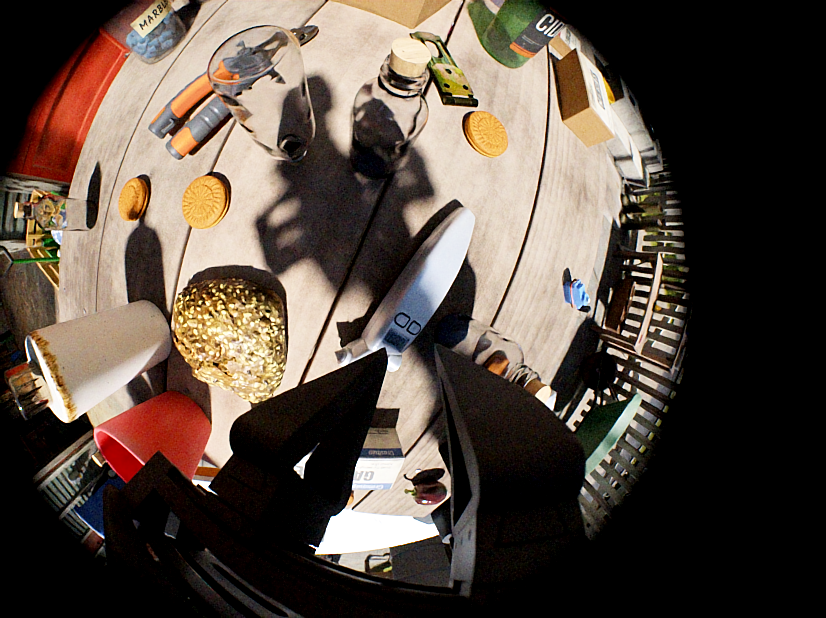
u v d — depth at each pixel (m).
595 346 1.013
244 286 0.142
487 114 0.117
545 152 0.132
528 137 0.128
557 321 0.162
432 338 0.167
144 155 0.139
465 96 0.119
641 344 0.547
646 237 0.694
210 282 0.145
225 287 0.139
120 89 0.116
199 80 0.105
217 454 0.202
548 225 0.145
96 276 0.165
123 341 0.115
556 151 0.128
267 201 0.149
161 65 0.115
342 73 0.126
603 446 0.637
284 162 0.144
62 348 0.065
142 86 0.120
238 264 0.159
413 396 0.178
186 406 0.170
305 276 0.160
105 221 0.154
